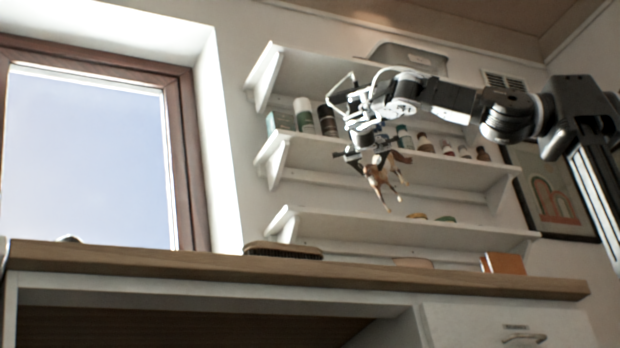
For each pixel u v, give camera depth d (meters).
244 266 1.419
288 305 1.500
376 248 2.365
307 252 1.541
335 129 2.439
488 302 1.708
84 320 1.478
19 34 2.522
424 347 1.557
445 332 1.577
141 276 1.361
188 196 2.484
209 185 2.480
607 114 1.646
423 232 2.363
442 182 2.627
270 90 2.426
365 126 1.872
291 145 2.294
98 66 2.610
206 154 2.542
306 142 2.293
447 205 2.653
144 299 1.372
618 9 3.135
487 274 1.692
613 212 1.535
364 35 2.995
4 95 2.377
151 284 1.365
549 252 2.753
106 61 2.622
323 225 2.220
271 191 2.304
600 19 3.213
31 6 2.430
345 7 3.002
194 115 2.661
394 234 2.343
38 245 1.262
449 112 1.674
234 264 1.412
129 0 2.528
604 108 1.655
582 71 3.266
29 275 1.274
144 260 1.334
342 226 2.244
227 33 2.649
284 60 2.421
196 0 2.674
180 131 2.609
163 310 1.498
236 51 2.618
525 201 2.822
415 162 2.489
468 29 3.266
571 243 2.837
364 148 1.944
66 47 2.579
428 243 2.435
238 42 2.648
